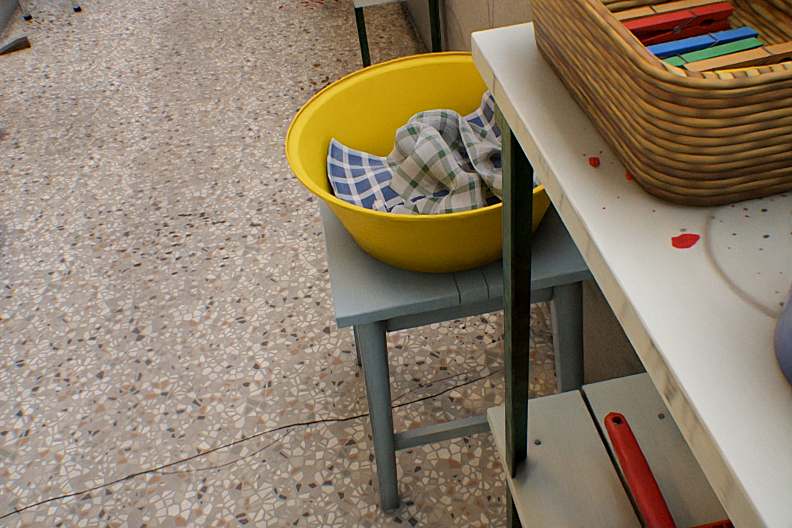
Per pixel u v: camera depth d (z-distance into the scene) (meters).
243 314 1.447
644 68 0.288
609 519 0.678
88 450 1.238
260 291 1.493
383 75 0.963
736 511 0.234
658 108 0.294
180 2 2.755
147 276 1.567
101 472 1.202
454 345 1.329
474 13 1.494
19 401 1.337
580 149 0.374
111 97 2.222
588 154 0.370
